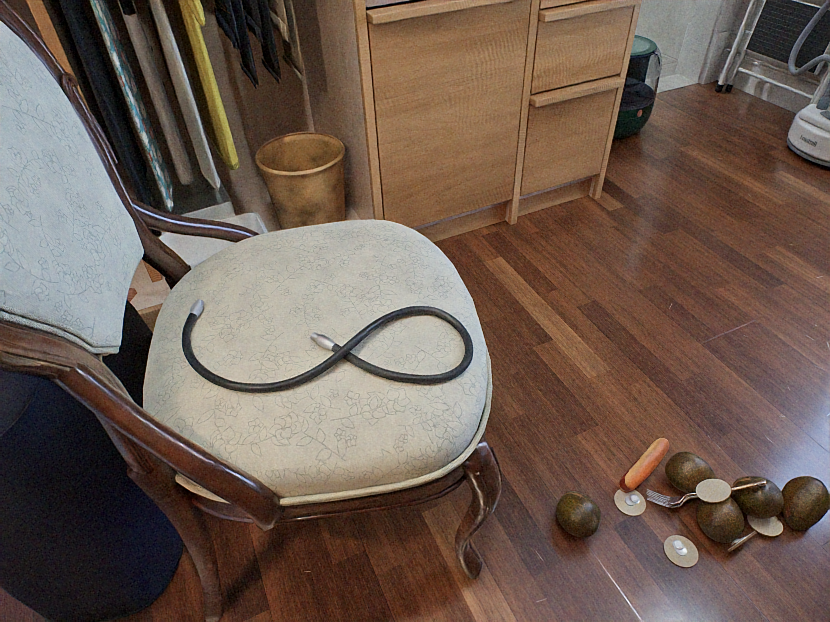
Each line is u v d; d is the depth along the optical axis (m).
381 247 0.915
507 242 1.691
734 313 1.438
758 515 0.999
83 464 0.763
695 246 1.646
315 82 1.659
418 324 0.783
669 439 1.172
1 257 0.519
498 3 1.304
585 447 1.165
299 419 0.676
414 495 0.717
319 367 0.701
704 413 1.217
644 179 1.927
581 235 1.704
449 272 0.896
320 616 0.944
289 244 0.926
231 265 0.894
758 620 0.918
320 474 0.656
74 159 0.689
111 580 0.879
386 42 1.248
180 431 0.683
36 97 0.661
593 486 1.100
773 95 2.316
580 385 1.284
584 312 1.458
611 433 1.187
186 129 1.539
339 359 0.711
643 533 1.029
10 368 0.523
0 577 0.815
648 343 1.372
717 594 0.949
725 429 1.186
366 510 0.714
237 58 1.635
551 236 1.705
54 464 0.725
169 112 1.241
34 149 0.621
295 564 1.008
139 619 0.950
